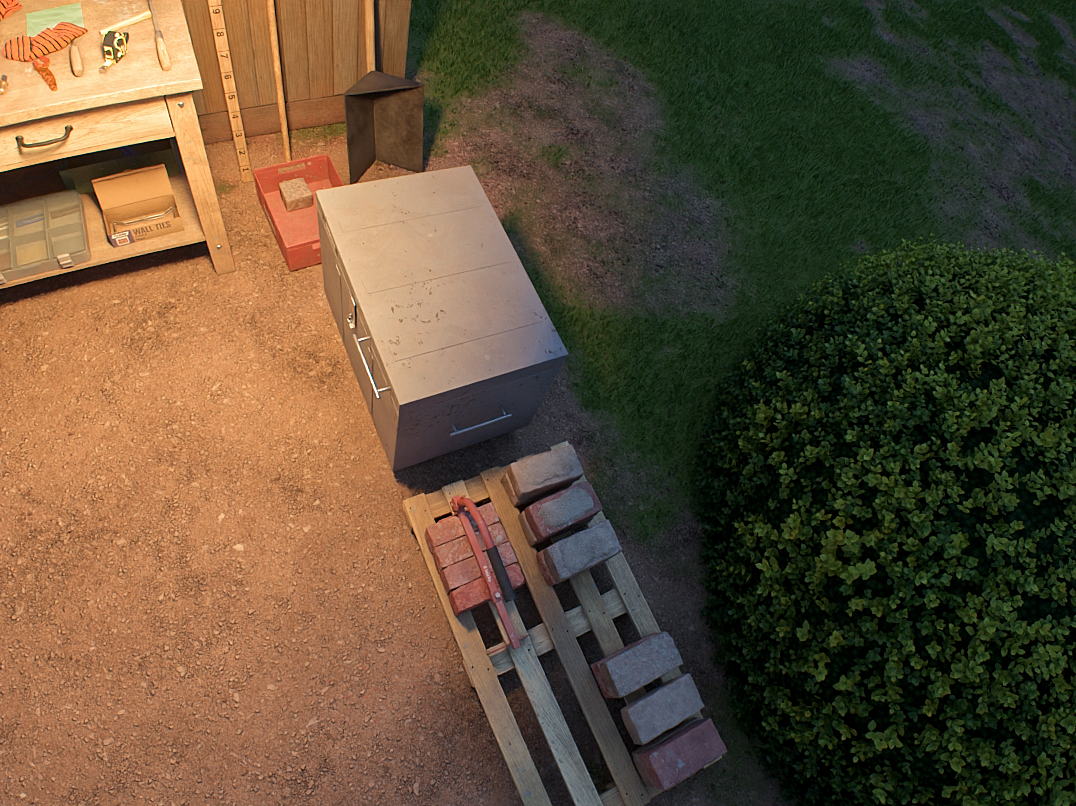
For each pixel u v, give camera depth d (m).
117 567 1.781
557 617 1.923
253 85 2.411
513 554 1.876
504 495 2.058
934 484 1.605
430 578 1.993
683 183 3.127
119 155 2.165
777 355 2.170
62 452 1.882
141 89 1.502
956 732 1.373
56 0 1.576
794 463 1.857
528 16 3.474
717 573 2.029
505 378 1.753
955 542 1.450
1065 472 1.457
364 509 2.042
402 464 2.021
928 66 4.476
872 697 1.499
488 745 1.815
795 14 4.235
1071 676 1.314
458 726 1.821
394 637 1.889
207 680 1.712
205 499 1.934
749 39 3.945
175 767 1.593
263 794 1.619
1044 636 1.354
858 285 2.111
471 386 1.699
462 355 1.714
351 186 1.886
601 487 2.277
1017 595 1.398
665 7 3.872
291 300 2.320
